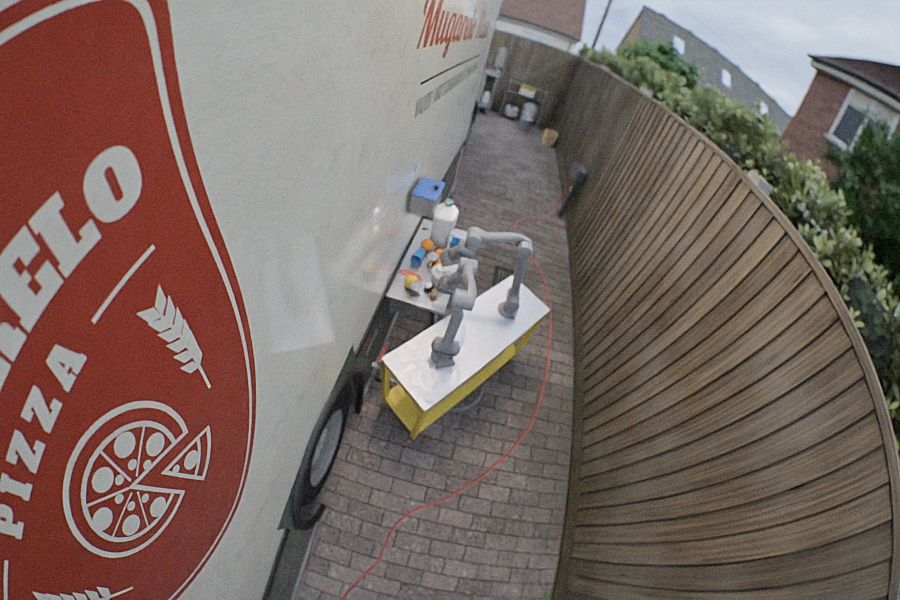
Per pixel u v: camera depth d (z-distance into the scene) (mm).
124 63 104
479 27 1490
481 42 1774
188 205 265
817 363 454
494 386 2045
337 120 540
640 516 968
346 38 421
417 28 688
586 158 3247
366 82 580
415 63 809
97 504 131
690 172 1319
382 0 449
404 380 1293
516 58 4975
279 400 657
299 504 870
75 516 91
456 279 1283
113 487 166
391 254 1469
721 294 975
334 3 332
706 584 470
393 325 2194
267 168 394
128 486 192
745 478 581
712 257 1071
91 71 77
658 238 1566
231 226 359
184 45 156
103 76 91
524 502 1575
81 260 136
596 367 1906
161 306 259
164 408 278
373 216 1008
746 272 847
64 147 85
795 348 555
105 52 79
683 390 1058
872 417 209
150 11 95
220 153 286
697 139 1245
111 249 171
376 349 1814
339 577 1113
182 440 315
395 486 1519
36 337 89
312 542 1198
